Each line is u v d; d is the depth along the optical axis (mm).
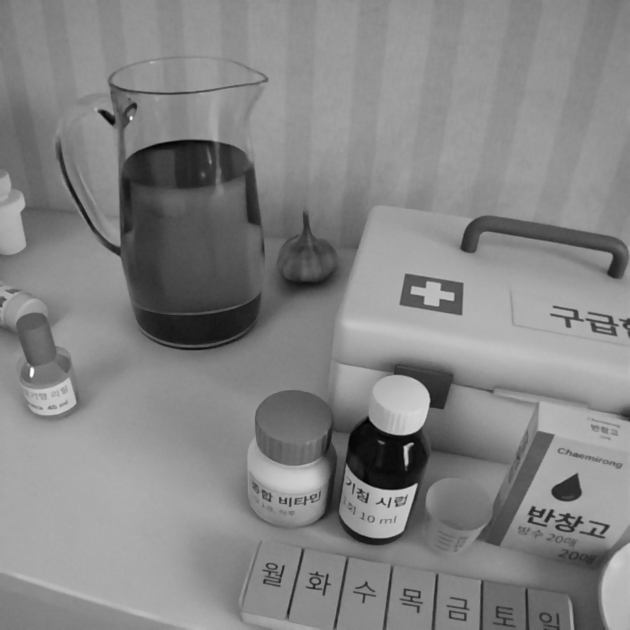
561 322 376
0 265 613
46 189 695
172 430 442
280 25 512
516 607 310
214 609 338
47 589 349
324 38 510
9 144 666
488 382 374
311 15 499
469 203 575
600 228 552
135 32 547
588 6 432
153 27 540
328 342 519
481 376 372
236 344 516
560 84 479
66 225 677
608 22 435
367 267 421
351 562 333
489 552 365
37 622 456
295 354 507
